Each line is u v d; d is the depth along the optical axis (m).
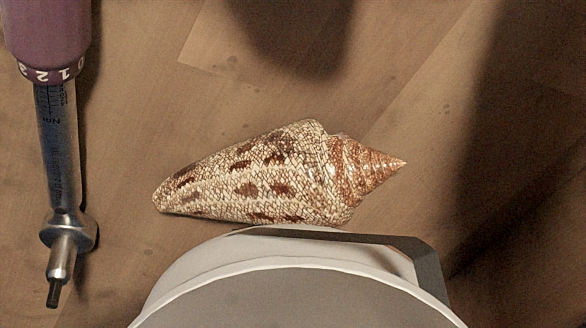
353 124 0.271
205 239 0.329
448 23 0.235
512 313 0.303
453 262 0.345
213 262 0.144
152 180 0.297
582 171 0.290
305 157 0.247
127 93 0.259
